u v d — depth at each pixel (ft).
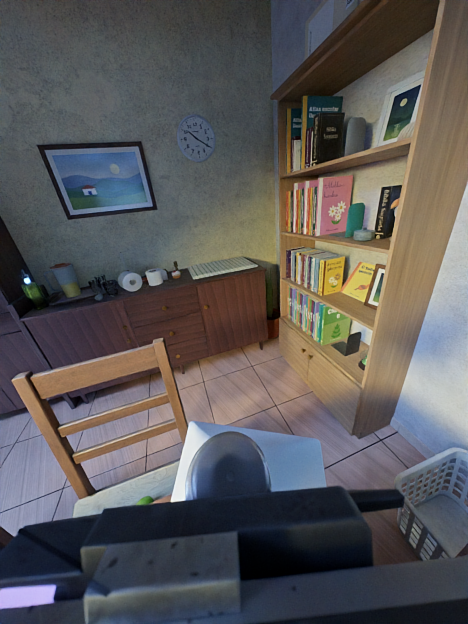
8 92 3.994
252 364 6.127
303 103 3.368
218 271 5.358
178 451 4.144
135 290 4.871
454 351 2.899
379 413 3.846
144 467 3.948
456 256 2.651
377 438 3.982
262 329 6.158
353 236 3.135
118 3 4.018
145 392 5.592
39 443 4.599
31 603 0.979
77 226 5.087
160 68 4.530
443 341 2.998
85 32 4.021
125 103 4.558
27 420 5.176
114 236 5.407
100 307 4.520
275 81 5.144
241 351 6.713
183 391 5.490
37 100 4.146
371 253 3.725
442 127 2.031
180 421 2.495
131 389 5.740
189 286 4.907
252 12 4.664
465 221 2.500
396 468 3.530
